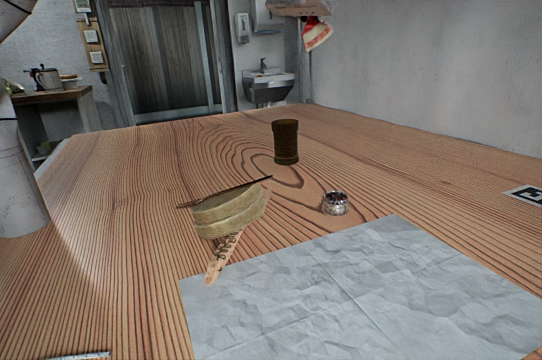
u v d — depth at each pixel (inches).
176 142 47.97
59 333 15.12
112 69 104.83
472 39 36.35
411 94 46.12
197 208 21.38
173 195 29.62
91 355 13.63
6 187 22.75
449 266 17.80
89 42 99.25
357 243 20.53
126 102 112.67
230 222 20.18
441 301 15.45
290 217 24.33
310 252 19.97
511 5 32.01
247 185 21.07
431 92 42.77
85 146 49.48
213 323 15.14
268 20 111.57
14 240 23.65
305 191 28.56
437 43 40.44
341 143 41.81
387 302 15.65
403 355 12.90
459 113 39.87
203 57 230.54
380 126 49.02
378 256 19.11
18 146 23.31
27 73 98.24
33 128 92.02
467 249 19.14
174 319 15.53
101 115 110.16
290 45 127.83
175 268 19.33
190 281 18.10
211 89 240.81
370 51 51.96
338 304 15.76
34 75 89.70
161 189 31.16
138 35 209.85
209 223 20.60
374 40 50.60
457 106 39.86
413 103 46.20
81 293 17.70
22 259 21.22
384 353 13.05
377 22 49.21
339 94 63.24
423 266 17.97
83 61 102.62
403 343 13.42
